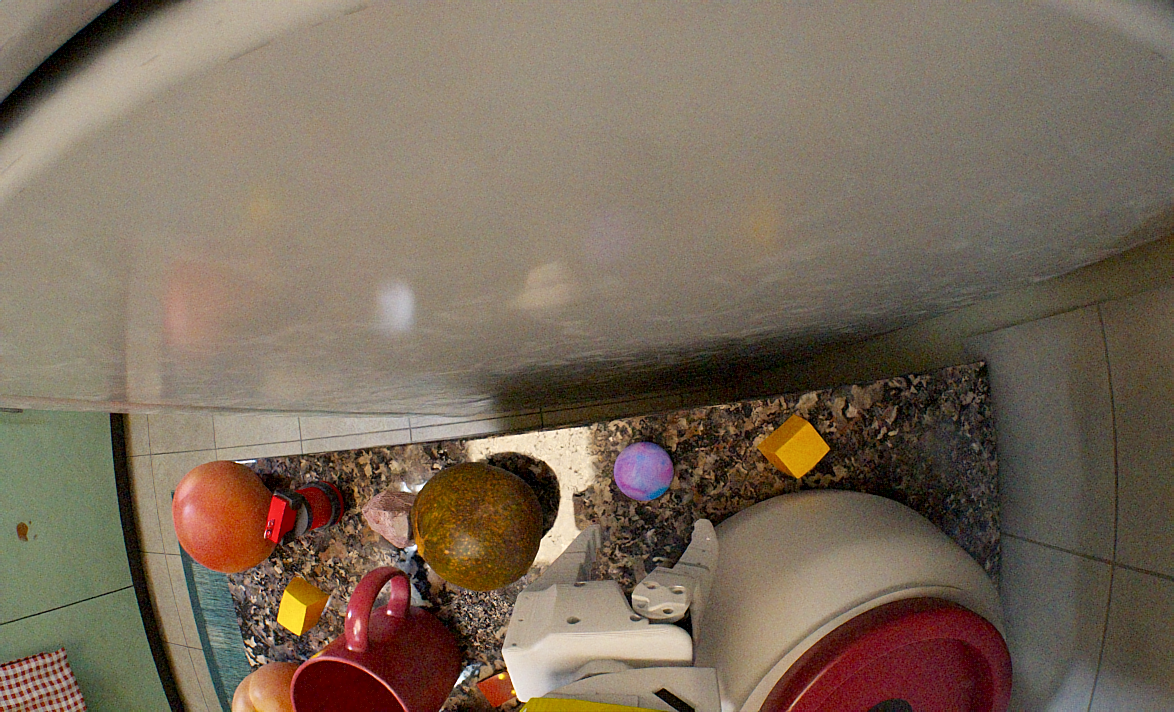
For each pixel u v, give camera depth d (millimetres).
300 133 52
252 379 222
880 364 518
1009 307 296
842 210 103
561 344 254
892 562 191
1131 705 139
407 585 308
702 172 81
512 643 161
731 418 325
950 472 313
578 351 288
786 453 299
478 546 241
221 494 275
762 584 211
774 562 220
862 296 219
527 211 89
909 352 454
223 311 111
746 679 183
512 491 260
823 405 323
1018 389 286
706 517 320
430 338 192
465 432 1218
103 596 975
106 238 59
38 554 777
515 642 162
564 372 401
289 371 217
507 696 308
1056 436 247
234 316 118
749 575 223
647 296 171
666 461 296
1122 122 52
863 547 202
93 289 75
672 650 151
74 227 52
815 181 87
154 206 56
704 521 238
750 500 320
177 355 146
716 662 196
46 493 858
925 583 180
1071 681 200
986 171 81
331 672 273
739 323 259
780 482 320
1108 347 196
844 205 100
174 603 1214
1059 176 80
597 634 153
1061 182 83
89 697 773
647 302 181
